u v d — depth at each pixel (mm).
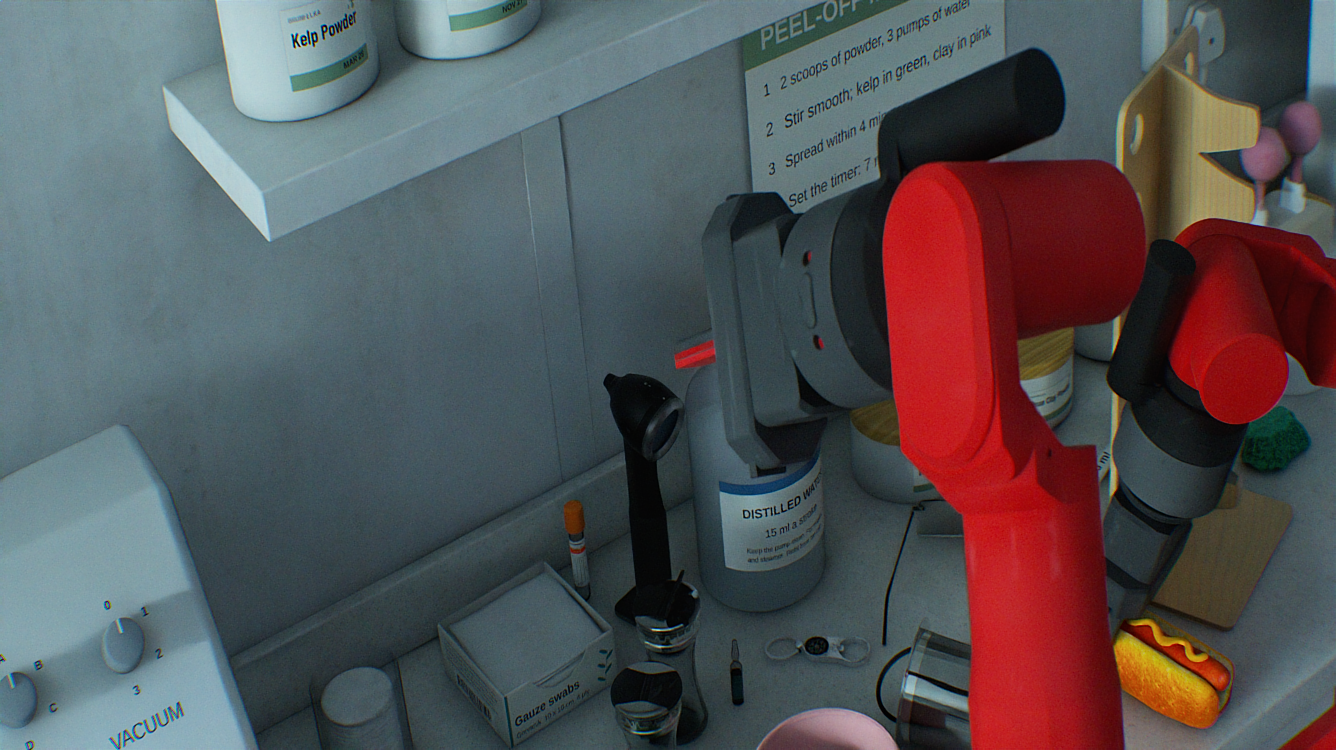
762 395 982
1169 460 1331
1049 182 846
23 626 1180
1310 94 1914
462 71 1279
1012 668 834
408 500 1563
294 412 1476
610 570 1647
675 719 1361
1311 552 1549
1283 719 1436
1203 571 1539
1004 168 841
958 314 815
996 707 838
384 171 1221
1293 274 1330
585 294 1596
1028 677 830
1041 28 1795
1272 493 1616
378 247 1472
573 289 1585
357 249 1462
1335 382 1306
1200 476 1332
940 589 1575
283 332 1449
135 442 1277
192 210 1374
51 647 1183
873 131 1710
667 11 1317
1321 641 1465
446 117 1234
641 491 1527
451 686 1553
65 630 1188
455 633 1541
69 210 1321
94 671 1189
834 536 1646
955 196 814
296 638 1524
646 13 1318
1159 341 1304
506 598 1569
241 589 1500
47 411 1359
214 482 1456
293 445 1485
